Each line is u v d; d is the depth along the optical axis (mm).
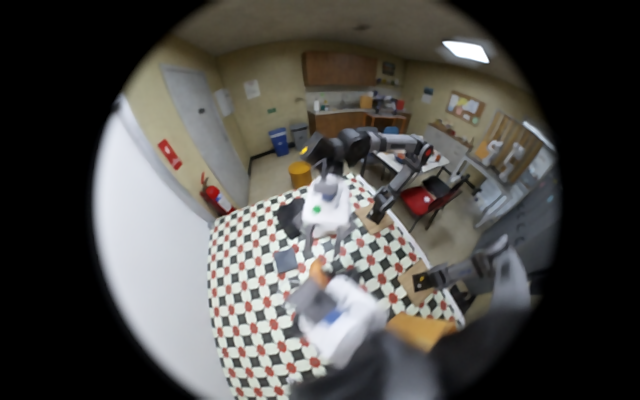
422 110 2520
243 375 174
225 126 1521
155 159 246
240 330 311
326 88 2265
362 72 1930
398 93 2802
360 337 87
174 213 362
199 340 188
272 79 1736
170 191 356
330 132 2605
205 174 920
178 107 483
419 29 523
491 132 1019
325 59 1560
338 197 269
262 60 1367
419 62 1720
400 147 303
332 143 264
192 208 499
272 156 2868
